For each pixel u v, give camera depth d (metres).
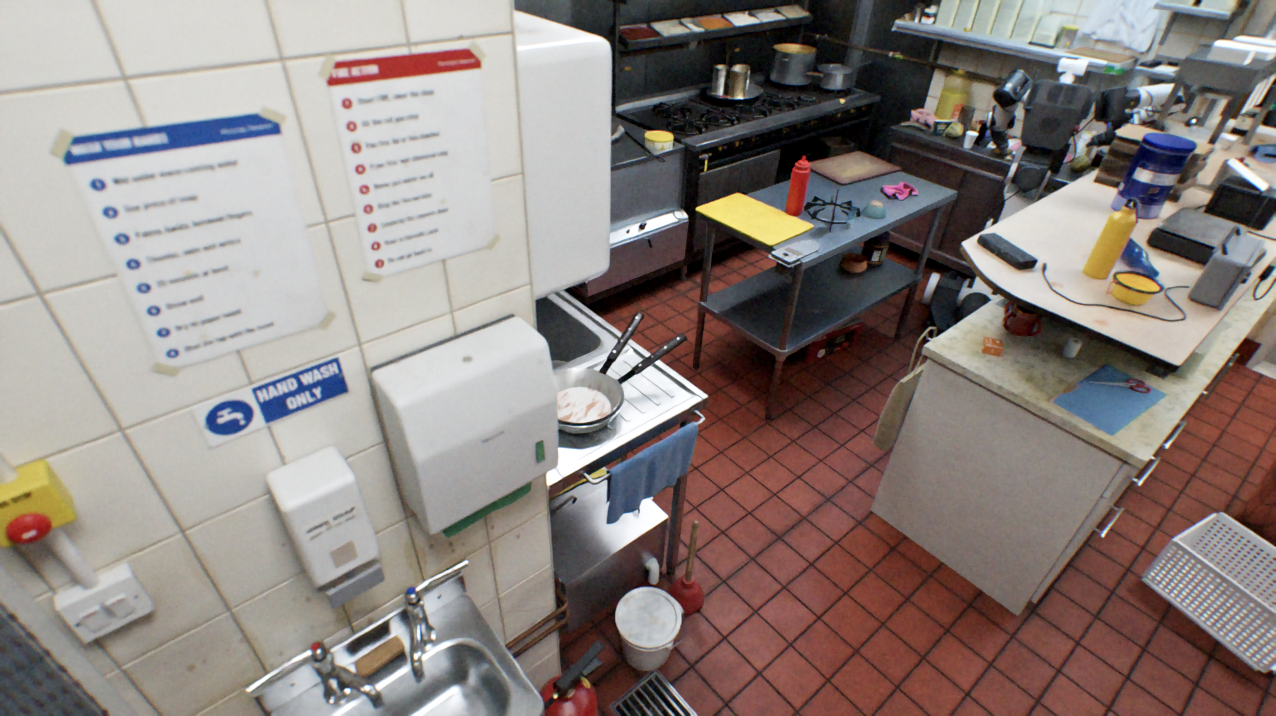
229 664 1.136
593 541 2.233
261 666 1.189
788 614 2.383
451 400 1.022
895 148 4.348
